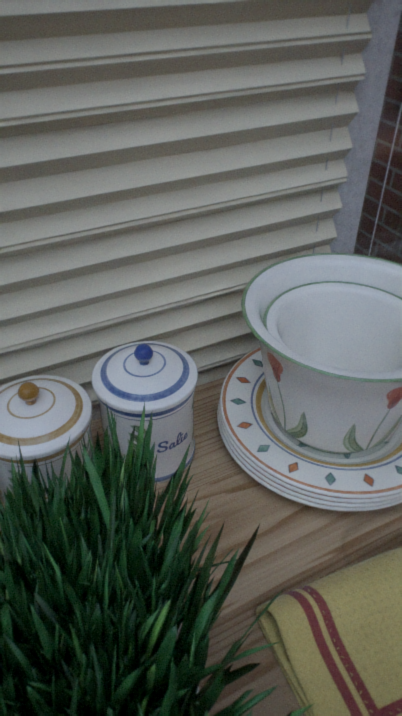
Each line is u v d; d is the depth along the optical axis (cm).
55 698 26.9
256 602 45.5
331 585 44.3
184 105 50.1
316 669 40.6
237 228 59.7
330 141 59.4
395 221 183.9
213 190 56.4
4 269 51.1
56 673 27.2
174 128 50.8
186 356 53.4
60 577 29.9
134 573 33.7
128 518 34.5
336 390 46.5
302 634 41.6
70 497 40.7
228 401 58.6
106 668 28.1
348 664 41.0
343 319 58.5
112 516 30.7
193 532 29.7
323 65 54.1
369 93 59.6
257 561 48.4
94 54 44.2
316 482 50.6
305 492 50.3
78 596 30.9
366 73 58.1
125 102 46.9
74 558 31.7
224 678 25.3
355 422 49.3
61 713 30.0
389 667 41.0
